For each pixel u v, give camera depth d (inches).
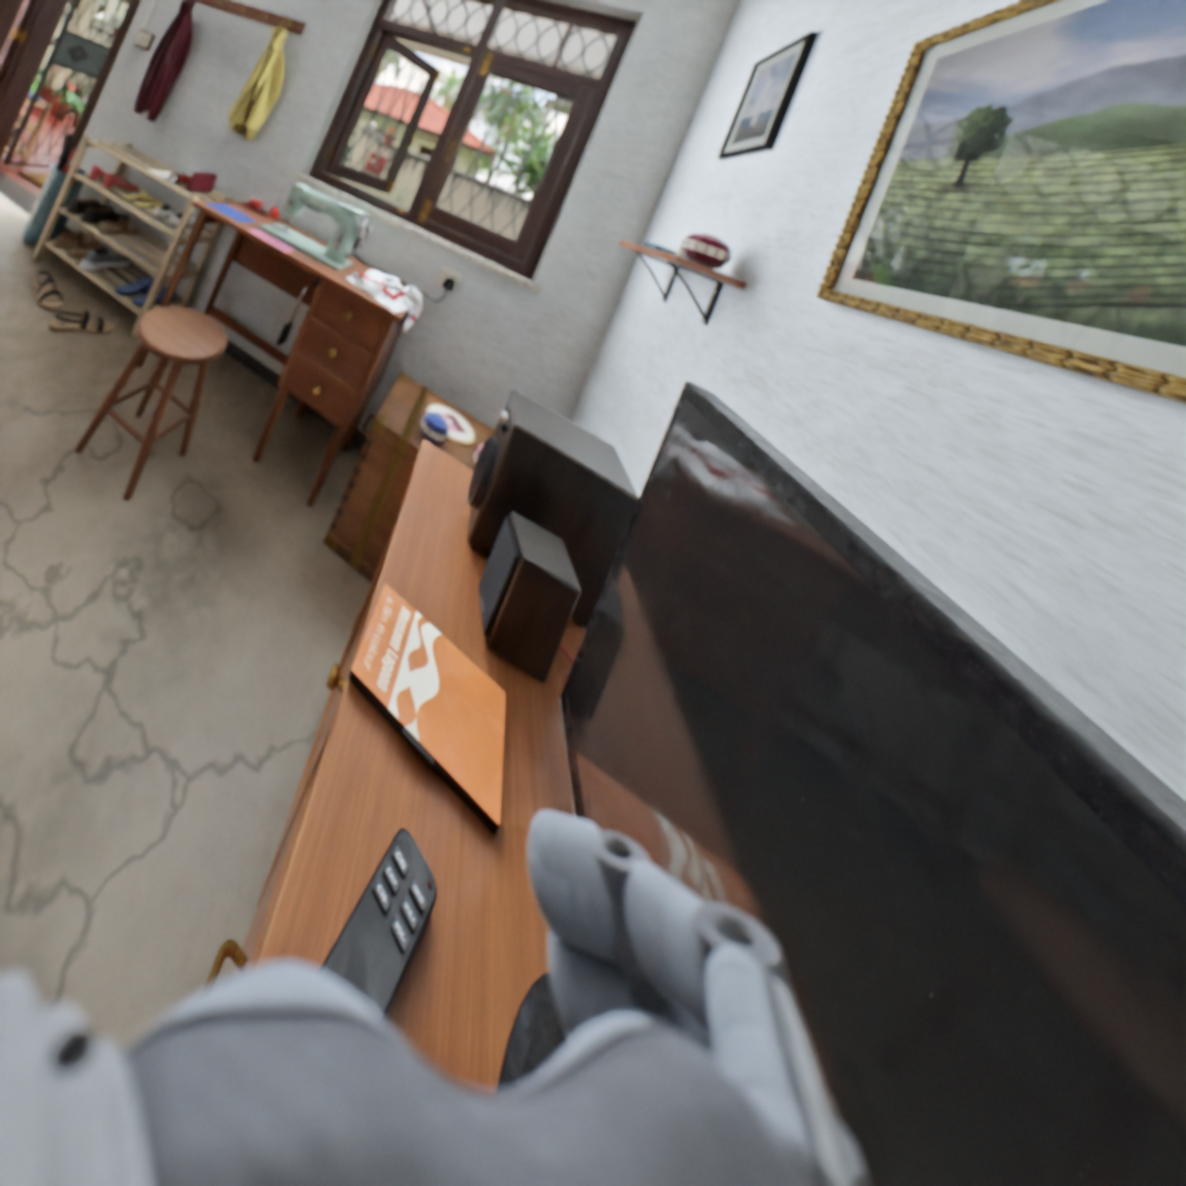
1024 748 7.15
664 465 19.61
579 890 3.40
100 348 70.18
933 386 19.84
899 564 10.25
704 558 15.25
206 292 86.91
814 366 26.44
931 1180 6.43
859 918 8.20
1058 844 6.52
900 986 7.41
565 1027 3.25
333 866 14.83
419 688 20.56
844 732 9.52
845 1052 7.71
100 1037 21.63
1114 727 12.18
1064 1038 5.90
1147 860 5.84
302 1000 1.99
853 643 10.01
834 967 8.26
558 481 29.36
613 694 16.95
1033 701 7.30
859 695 9.53
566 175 71.74
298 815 22.63
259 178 87.01
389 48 90.06
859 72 32.93
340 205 68.24
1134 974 5.63
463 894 15.38
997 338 17.79
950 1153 6.37
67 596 37.89
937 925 7.29
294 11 90.63
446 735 19.22
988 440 17.24
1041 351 16.29
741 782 11.16
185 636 38.50
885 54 31.05
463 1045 12.66
